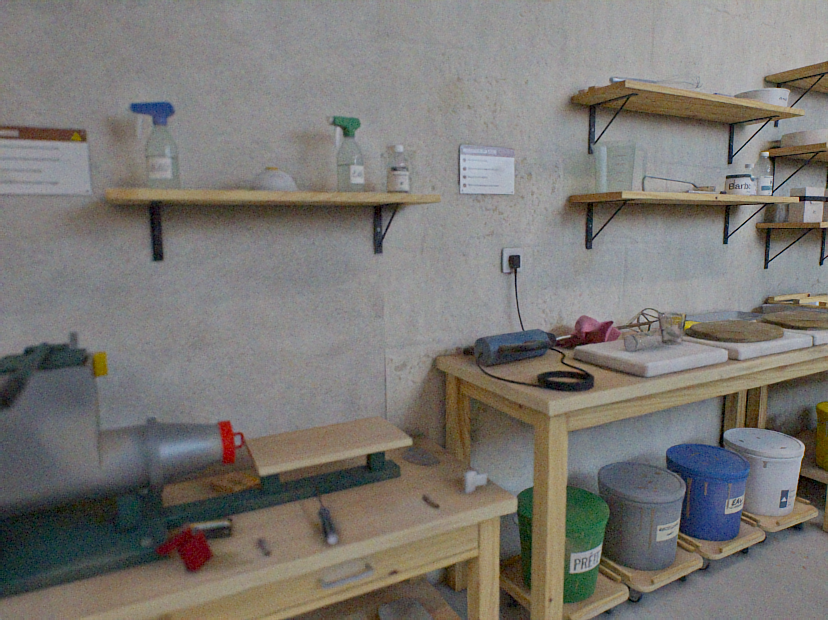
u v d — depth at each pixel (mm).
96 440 1099
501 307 1883
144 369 1395
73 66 1249
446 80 1687
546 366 1635
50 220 1264
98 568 1054
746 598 1781
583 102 1911
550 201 1924
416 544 1276
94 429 1095
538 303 1955
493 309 1869
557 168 1922
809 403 2878
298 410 1597
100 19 1261
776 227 2396
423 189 1696
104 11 1263
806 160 2609
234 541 1176
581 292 2046
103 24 1265
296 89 1484
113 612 959
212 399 1482
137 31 1298
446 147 1715
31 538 1135
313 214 1548
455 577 1840
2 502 1038
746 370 1648
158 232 1309
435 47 1659
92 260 1313
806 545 2072
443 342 1794
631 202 2053
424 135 1676
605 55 1962
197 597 1024
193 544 1076
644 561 1776
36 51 1214
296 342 1570
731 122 2290
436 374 1795
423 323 1751
